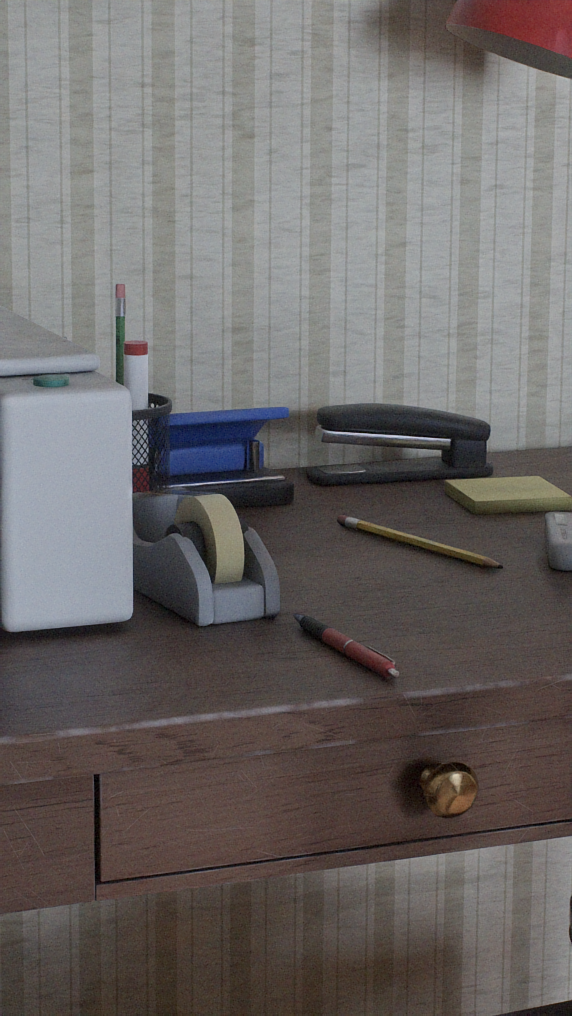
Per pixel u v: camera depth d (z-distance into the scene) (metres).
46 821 1.444
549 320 2.156
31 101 1.952
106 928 2.122
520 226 2.128
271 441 2.085
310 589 1.689
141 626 1.597
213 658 1.529
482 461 2.036
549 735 1.553
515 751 1.546
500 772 1.545
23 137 1.956
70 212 1.982
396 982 2.237
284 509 1.918
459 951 2.255
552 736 1.554
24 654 1.535
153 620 1.611
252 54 2.010
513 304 2.141
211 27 1.993
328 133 2.047
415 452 2.136
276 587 1.612
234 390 2.064
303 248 2.060
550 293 2.151
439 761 1.528
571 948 2.298
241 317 2.053
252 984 2.184
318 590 1.686
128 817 1.460
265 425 2.080
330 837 1.511
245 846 1.492
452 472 2.026
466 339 2.131
